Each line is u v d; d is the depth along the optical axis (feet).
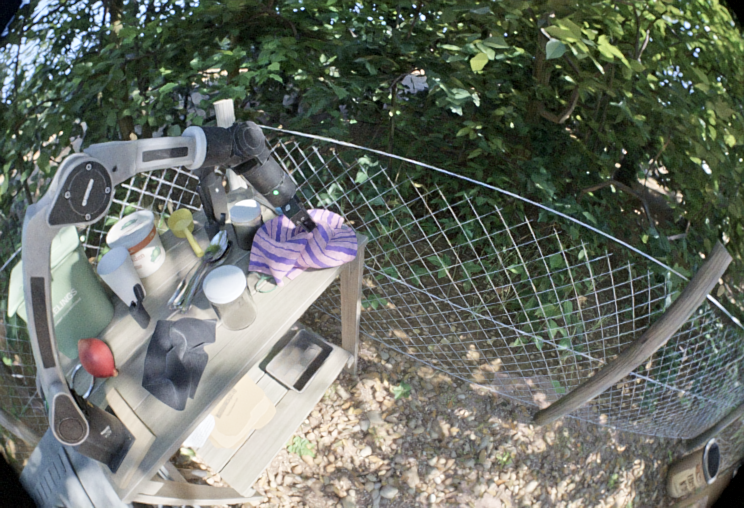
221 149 0.992
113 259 1.193
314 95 2.644
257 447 2.111
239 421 2.260
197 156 0.893
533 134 4.239
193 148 0.870
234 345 1.248
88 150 0.430
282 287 1.611
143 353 1.062
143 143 0.644
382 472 2.562
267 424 2.350
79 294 0.859
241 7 2.414
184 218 1.953
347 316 2.738
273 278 1.647
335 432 2.977
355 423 3.078
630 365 1.698
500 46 1.790
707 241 1.819
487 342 4.242
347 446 2.811
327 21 3.402
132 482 0.476
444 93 2.837
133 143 0.590
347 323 2.825
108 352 0.879
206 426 2.106
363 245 2.062
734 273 1.208
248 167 1.245
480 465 2.610
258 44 4.133
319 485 2.349
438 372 3.790
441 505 2.195
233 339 1.275
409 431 3.102
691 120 1.106
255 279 1.640
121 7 1.819
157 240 1.552
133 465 0.534
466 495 2.275
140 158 0.649
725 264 0.711
